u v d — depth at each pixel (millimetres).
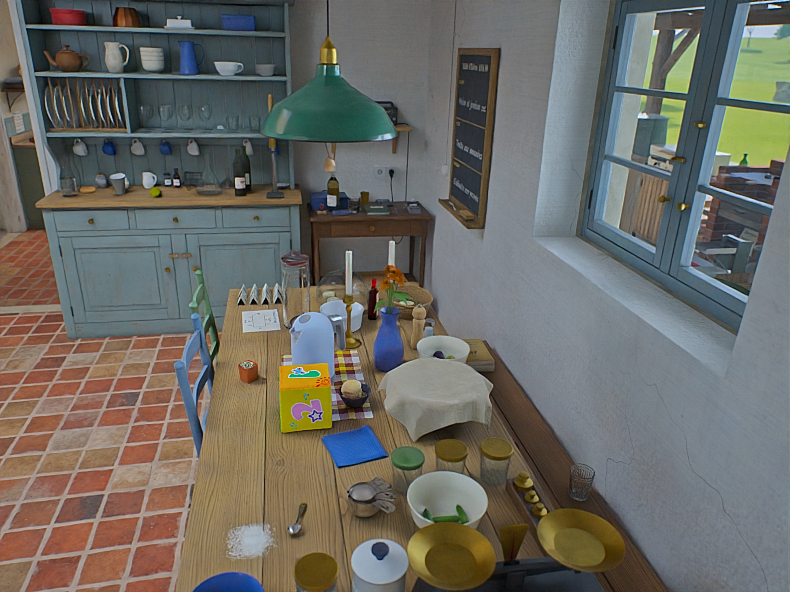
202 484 1570
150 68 3667
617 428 1973
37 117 3882
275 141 3777
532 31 2489
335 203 4112
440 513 1483
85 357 3763
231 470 1625
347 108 1533
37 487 2657
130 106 3754
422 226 4173
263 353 2250
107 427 3087
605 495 2069
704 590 1589
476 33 3177
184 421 3151
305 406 1763
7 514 2500
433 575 1150
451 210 3424
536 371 2599
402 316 2559
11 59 6097
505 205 2879
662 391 1729
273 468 1637
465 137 3348
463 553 1203
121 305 3961
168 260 3899
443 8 3770
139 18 3598
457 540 1230
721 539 1515
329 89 1567
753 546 1412
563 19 2259
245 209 3858
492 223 3061
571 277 2251
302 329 1954
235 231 3905
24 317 4283
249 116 4081
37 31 3590
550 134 2421
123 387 3446
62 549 2336
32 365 3655
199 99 3986
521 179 2674
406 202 4469
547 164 2469
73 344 3921
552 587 1222
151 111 3963
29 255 5518
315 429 1810
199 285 2499
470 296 3482
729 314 1750
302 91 1584
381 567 1162
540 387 2563
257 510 1487
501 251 2953
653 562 1808
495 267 3051
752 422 1395
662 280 2053
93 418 3154
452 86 3640
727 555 1497
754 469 1396
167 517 2509
